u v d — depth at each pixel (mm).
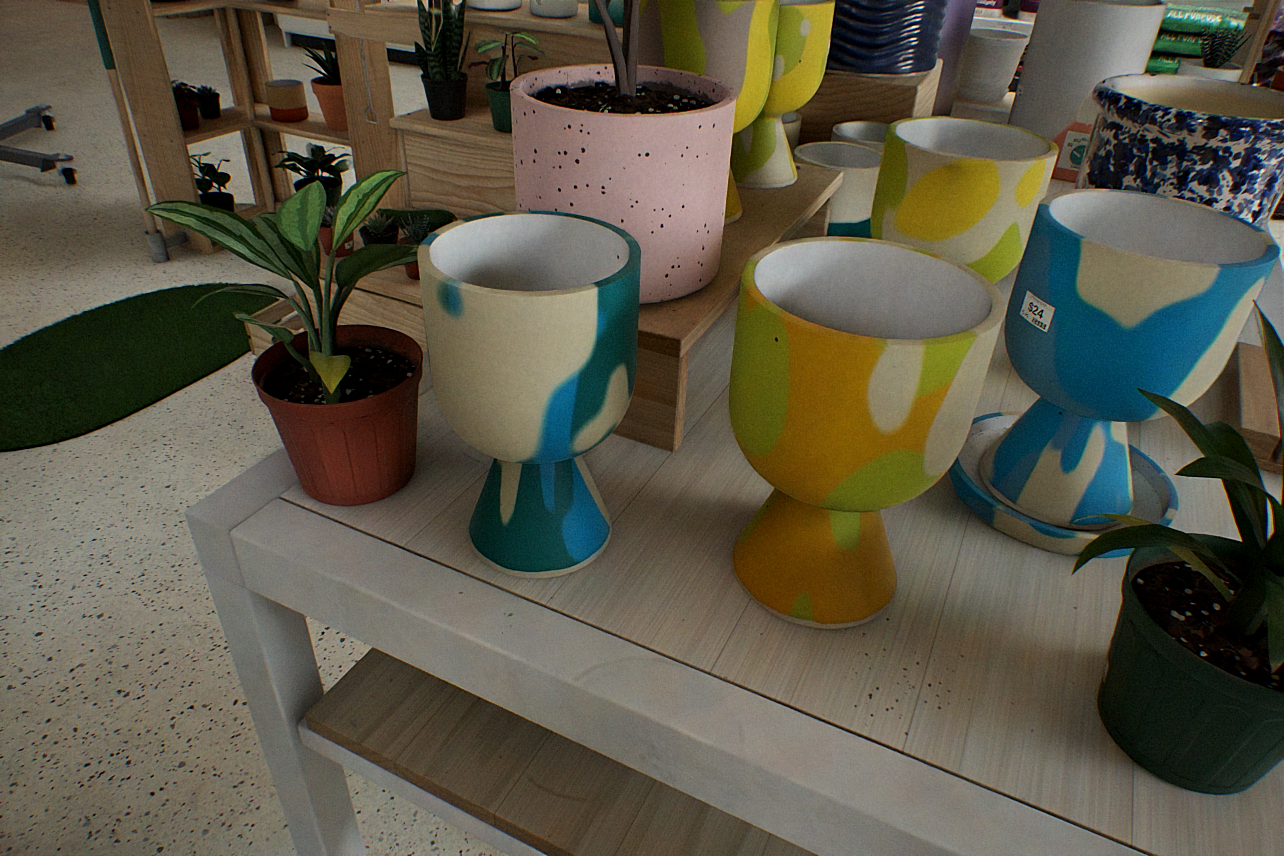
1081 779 414
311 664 650
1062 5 1280
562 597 501
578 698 454
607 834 570
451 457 611
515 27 1875
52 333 2249
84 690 1331
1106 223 556
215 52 5206
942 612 503
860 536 478
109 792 1192
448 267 469
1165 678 385
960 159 613
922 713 443
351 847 777
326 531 540
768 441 425
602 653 467
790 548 484
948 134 716
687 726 430
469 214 1946
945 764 418
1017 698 453
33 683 1338
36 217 2917
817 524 474
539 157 550
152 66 2416
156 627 1441
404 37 2292
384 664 680
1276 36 3429
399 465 561
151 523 1656
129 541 1612
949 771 416
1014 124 1407
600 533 529
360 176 2630
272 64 4997
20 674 1351
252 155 2952
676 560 531
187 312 2377
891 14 1025
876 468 408
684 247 577
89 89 4357
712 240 599
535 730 635
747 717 436
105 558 1572
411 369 564
